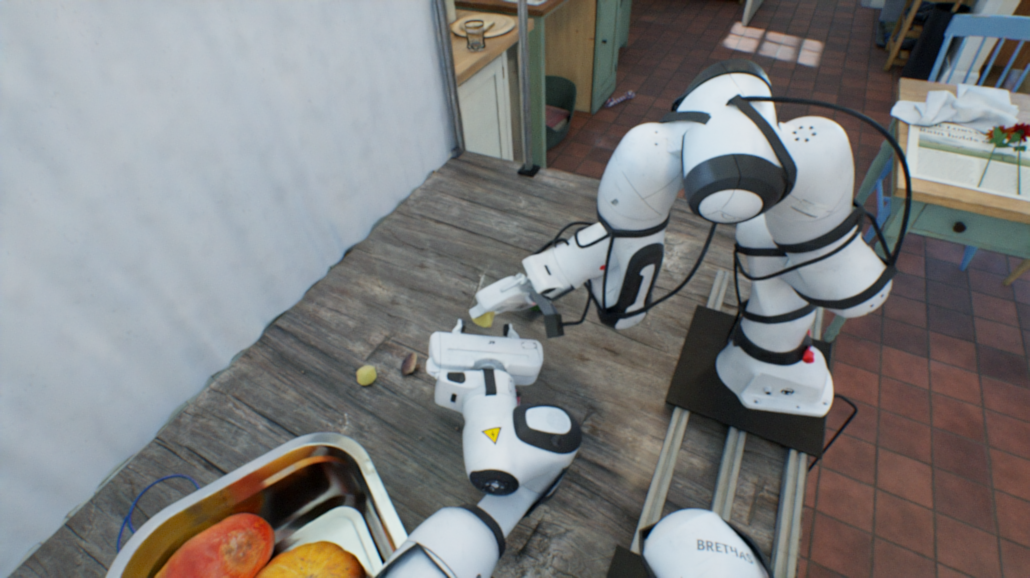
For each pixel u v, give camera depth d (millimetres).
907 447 1704
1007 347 1965
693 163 600
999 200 1428
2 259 774
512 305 943
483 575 586
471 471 707
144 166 910
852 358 1965
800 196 633
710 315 1191
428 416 1080
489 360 857
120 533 937
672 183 669
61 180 814
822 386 975
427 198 1646
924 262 2311
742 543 504
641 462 985
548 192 1635
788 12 4650
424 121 1637
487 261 1417
